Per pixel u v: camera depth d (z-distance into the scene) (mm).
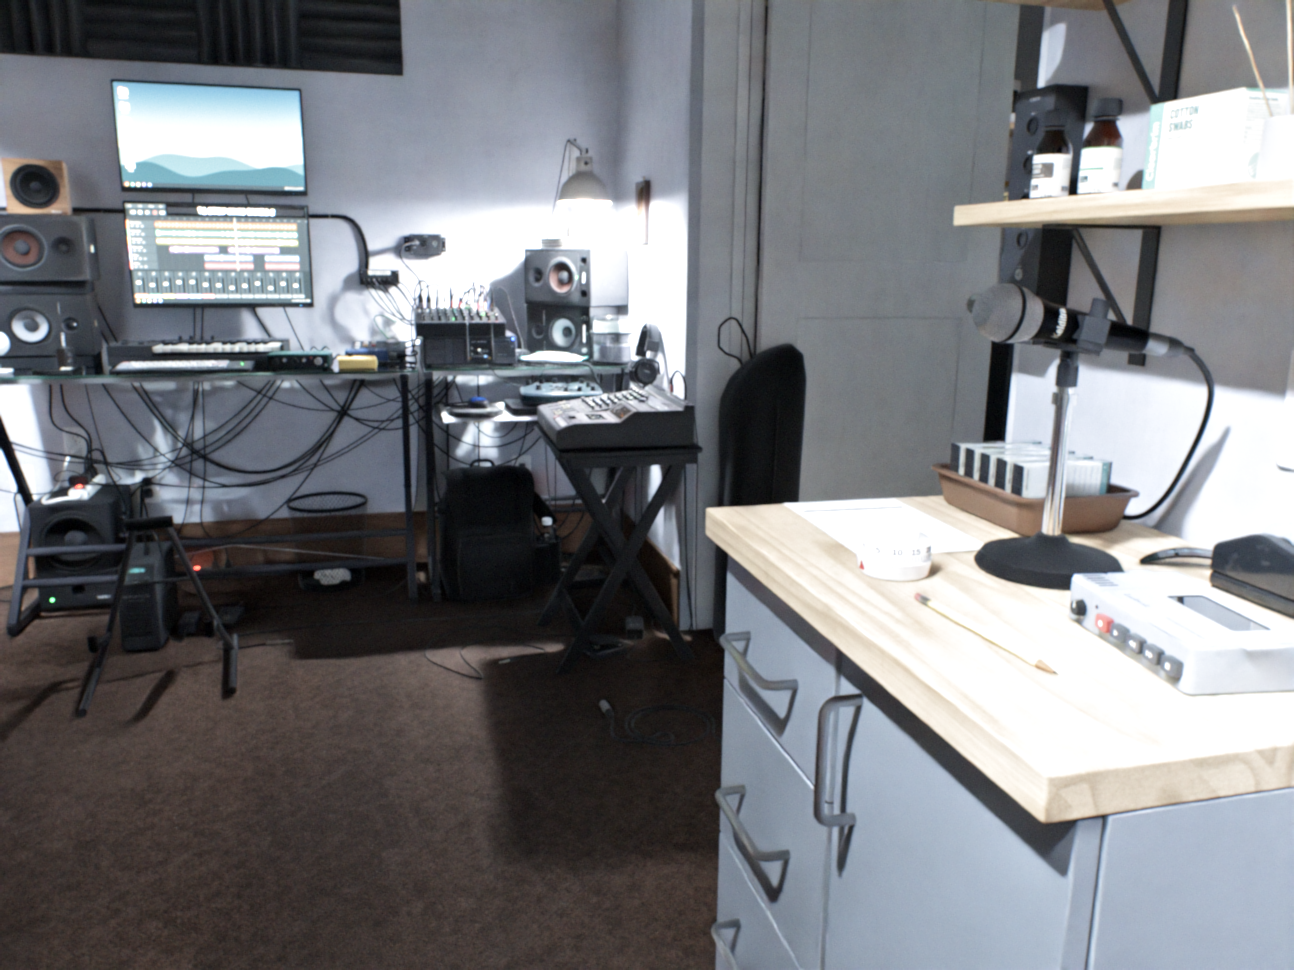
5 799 2000
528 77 3347
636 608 3138
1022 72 3792
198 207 3086
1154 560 929
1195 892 598
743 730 1117
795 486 2694
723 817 1202
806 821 951
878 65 2707
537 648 2805
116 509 3071
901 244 2837
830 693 885
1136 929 592
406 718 2371
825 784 831
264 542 3112
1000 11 2772
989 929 657
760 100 2677
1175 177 916
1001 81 2817
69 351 2753
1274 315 928
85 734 2274
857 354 2872
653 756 2203
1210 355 1002
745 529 1045
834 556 953
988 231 2906
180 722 2338
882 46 2698
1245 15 944
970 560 945
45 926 1624
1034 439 1282
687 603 2938
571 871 1786
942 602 827
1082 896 578
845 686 854
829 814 905
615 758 2192
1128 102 1096
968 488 1101
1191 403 1028
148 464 3250
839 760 873
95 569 3035
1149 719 618
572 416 2551
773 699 1022
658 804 2009
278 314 3307
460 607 3129
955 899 696
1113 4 999
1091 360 1172
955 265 2899
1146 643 691
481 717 2381
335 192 3271
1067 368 873
